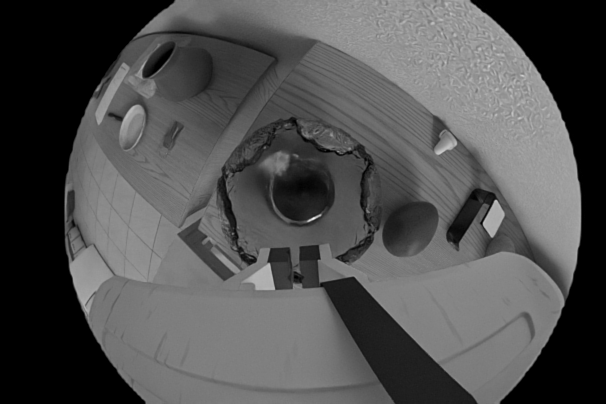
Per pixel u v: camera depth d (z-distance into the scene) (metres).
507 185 0.257
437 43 0.123
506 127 0.153
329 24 0.184
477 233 0.310
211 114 0.357
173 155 0.367
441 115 0.252
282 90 0.251
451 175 0.286
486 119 0.176
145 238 1.198
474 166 0.285
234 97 0.354
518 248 0.330
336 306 0.057
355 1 0.118
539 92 0.056
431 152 0.278
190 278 0.411
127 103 0.315
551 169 0.113
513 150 0.173
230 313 0.057
